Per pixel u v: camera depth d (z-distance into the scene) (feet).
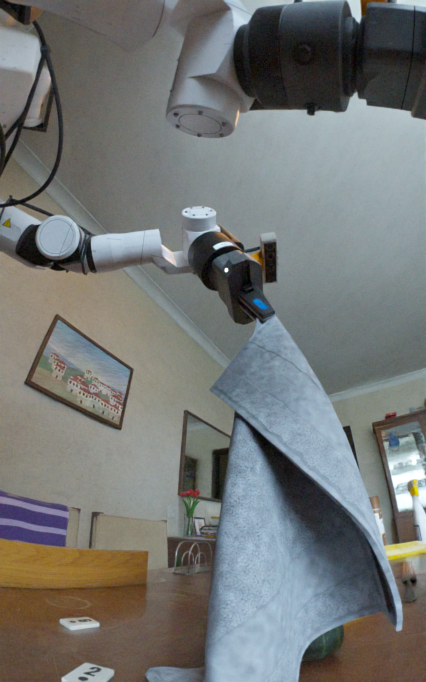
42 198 4.706
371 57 0.373
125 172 4.863
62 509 2.568
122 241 1.535
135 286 6.798
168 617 0.947
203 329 8.718
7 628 0.517
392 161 4.421
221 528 0.612
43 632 0.575
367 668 0.414
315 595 0.572
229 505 0.645
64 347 4.347
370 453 10.209
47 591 1.013
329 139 4.263
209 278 1.469
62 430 3.883
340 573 0.577
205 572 2.170
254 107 0.763
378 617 0.757
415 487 2.753
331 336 8.892
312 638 0.496
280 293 7.430
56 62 3.129
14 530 1.983
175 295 7.563
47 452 3.527
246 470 0.704
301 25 0.394
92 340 4.934
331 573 0.593
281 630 0.434
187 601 1.225
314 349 9.495
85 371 4.604
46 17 2.491
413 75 0.374
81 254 1.447
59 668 0.395
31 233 1.312
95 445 4.336
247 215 5.636
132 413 5.387
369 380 11.350
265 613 0.439
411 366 10.447
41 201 4.670
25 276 4.041
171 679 0.415
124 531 3.142
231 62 0.535
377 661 0.436
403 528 7.036
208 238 1.470
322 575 0.601
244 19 0.519
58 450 3.698
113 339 5.566
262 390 0.871
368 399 11.536
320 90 0.496
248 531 0.578
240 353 1.077
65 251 1.358
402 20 0.300
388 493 8.955
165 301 7.644
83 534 3.478
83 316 5.002
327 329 8.607
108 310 5.678
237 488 0.669
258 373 0.939
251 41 0.457
